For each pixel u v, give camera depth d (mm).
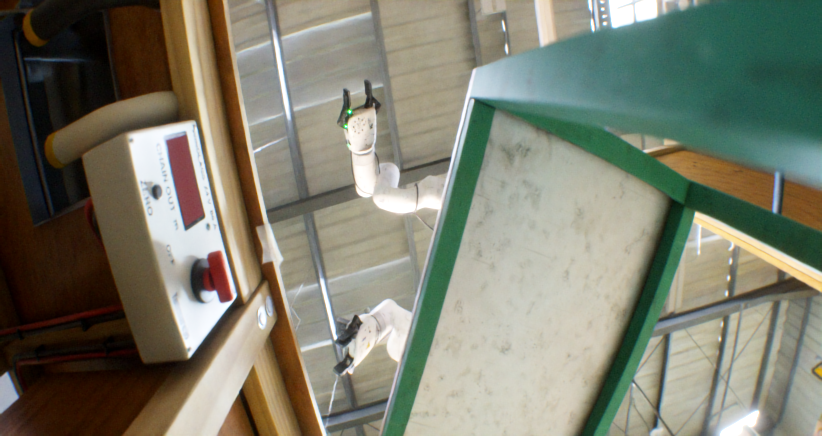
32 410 478
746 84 63
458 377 541
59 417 458
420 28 5481
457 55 5683
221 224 524
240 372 485
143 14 530
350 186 5590
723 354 6025
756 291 5571
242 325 518
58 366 712
